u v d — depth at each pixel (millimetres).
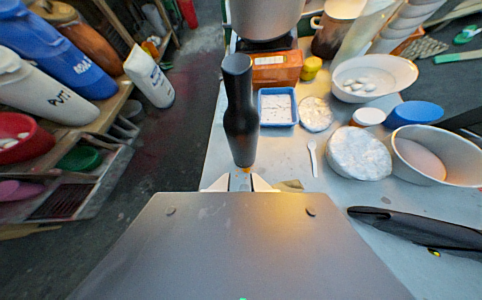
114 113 1249
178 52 2161
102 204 1165
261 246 67
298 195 94
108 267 65
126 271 63
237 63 133
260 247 67
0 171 924
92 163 1148
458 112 1283
